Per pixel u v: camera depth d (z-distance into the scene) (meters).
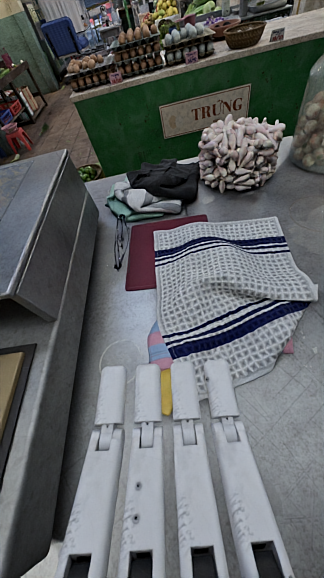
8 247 0.229
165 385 0.235
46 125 3.535
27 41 4.452
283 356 0.253
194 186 0.443
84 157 2.745
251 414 0.228
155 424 0.239
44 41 4.985
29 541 0.168
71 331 0.279
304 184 0.412
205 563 0.066
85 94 1.332
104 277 0.372
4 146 3.187
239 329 0.270
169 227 0.410
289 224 0.363
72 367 0.267
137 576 0.064
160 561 0.066
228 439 0.099
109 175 1.772
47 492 0.195
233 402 0.107
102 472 0.087
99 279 0.372
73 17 5.072
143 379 0.115
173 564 0.179
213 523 0.072
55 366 0.236
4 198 0.293
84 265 0.346
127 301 0.336
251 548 0.067
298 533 0.176
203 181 0.476
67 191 0.331
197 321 0.277
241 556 0.067
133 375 0.272
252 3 2.229
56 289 0.262
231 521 0.077
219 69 1.289
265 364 0.240
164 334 0.268
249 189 0.432
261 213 0.389
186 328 0.274
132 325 0.312
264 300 0.283
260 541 0.068
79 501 0.079
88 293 0.359
